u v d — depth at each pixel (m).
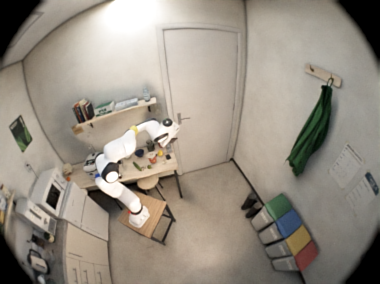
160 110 1.341
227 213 1.522
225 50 1.088
